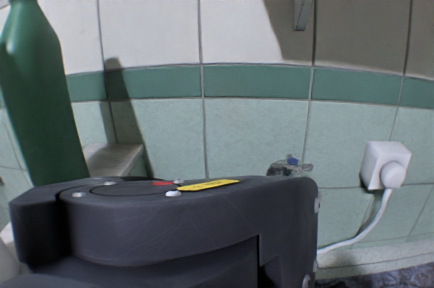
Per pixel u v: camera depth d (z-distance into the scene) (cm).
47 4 29.3
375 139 35.0
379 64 29.9
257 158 38.3
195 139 37.8
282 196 6.8
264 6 28.5
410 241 45.0
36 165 19.9
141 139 38.6
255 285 5.4
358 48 29.4
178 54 32.3
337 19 28.1
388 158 31.8
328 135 35.5
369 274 39.5
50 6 29.5
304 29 28.0
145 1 29.2
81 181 8.1
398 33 27.5
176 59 32.6
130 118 37.1
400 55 28.8
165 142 38.5
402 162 31.8
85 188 6.4
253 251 5.3
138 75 34.0
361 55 29.7
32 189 5.7
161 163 40.3
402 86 30.8
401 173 30.2
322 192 40.2
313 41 30.0
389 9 26.2
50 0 29.0
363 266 41.8
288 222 7.0
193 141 38.0
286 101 33.9
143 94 35.2
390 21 26.9
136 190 6.1
